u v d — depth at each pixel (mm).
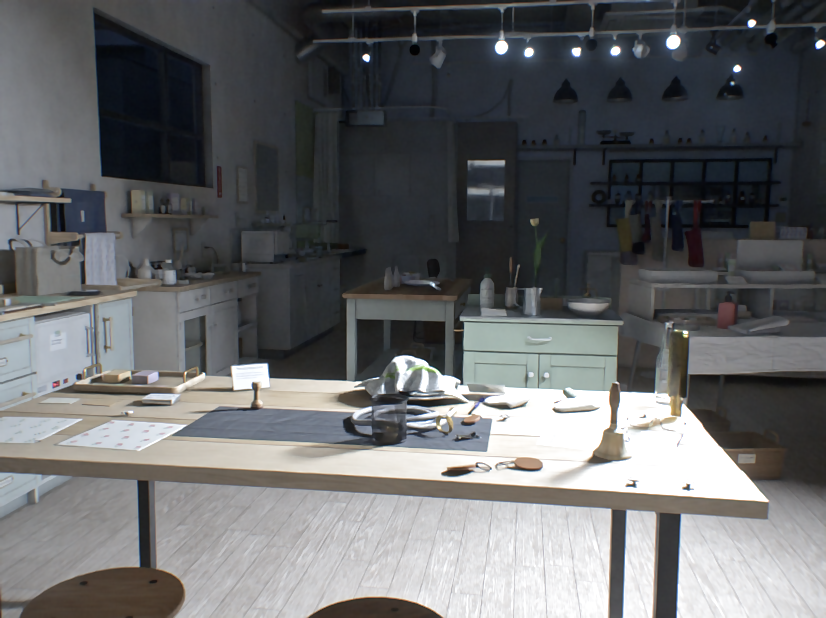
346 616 1507
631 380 4289
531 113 10011
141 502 2402
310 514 3173
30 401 2069
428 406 2039
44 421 1864
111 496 3372
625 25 7906
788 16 8108
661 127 9791
